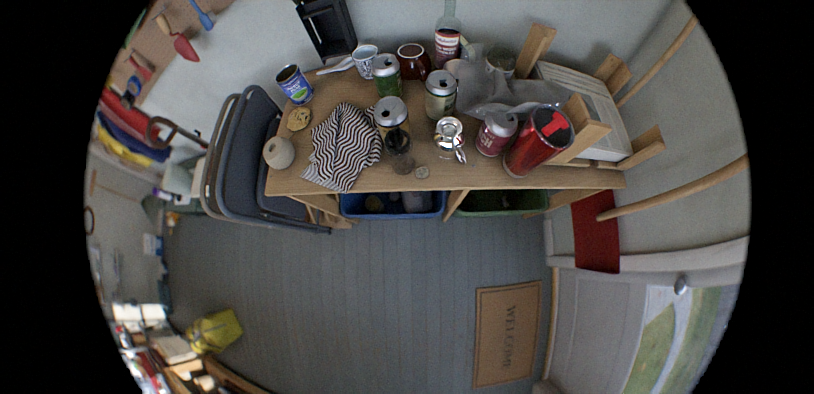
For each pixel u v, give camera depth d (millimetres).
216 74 413
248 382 858
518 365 970
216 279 1165
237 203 450
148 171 989
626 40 271
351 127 449
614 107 379
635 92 338
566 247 933
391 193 1233
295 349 1049
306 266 1185
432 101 393
